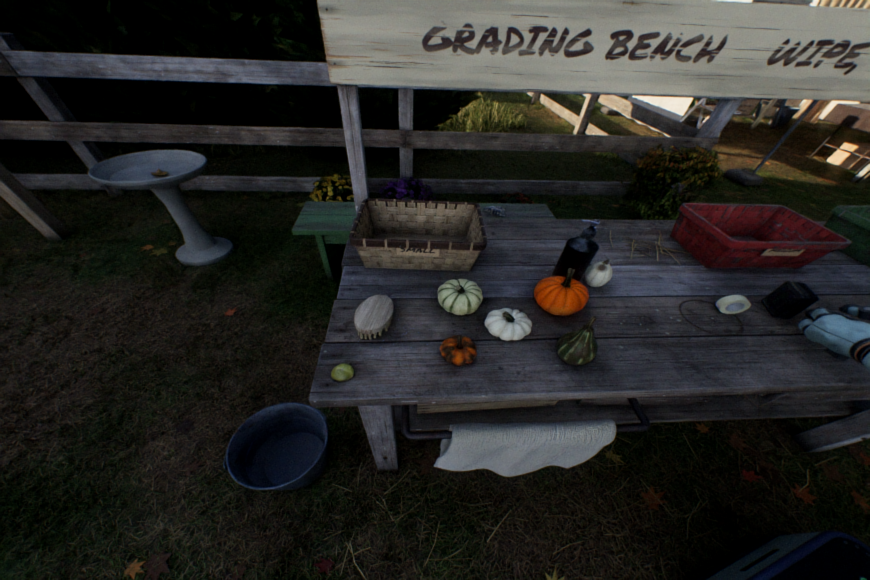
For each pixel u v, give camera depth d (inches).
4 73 79.65
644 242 39.32
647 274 34.37
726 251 33.28
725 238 32.46
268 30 106.45
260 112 128.19
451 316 28.55
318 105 115.35
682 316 29.65
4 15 99.14
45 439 47.63
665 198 88.62
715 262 34.87
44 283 72.78
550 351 25.98
